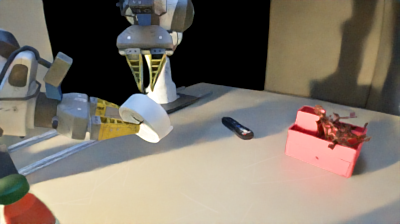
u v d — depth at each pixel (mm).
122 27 1482
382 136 729
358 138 522
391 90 1400
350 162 512
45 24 1081
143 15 378
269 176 558
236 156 652
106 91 1507
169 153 679
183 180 554
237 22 2727
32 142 755
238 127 792
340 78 3183
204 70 2395
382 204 432
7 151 654
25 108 257
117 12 1419
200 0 2066
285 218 427
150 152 689
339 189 494
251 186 524
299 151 613
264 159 632
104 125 309
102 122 330
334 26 2977
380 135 737
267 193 499
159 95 1066
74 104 313
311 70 3425
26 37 1020
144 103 340
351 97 3171
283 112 982
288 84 3755
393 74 1422
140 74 385
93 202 483
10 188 222
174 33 973
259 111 1003
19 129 264
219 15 2378
